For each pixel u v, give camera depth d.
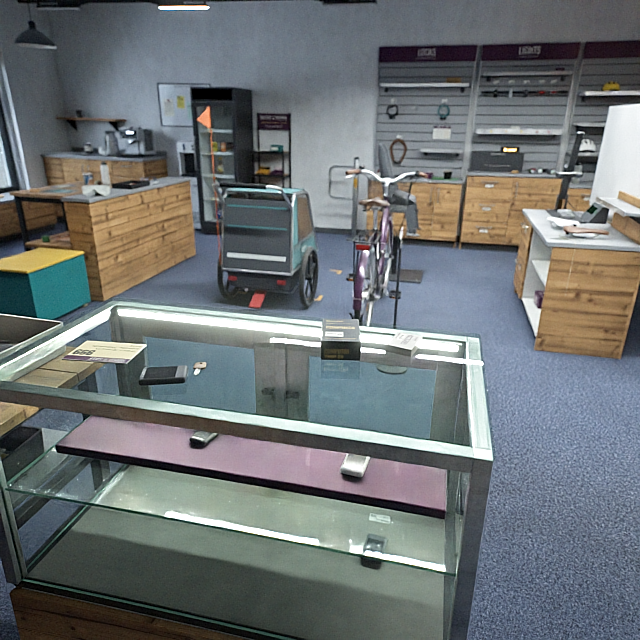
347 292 4.631
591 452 2.459
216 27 6.410
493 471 2.308
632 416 2.767
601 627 1.624
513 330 3.857
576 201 5.753
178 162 7.127
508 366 3.291
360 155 6.539
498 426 2.646
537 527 2.001
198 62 6.603
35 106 6.747
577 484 2.242
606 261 3.233
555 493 2.184
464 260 5.752
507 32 5.739
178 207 5.298
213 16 6.375
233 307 4.216
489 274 5.245
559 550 1.900
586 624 1.631
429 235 6.274
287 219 3.815
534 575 1.794
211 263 5.459
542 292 4.082
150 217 4.815
